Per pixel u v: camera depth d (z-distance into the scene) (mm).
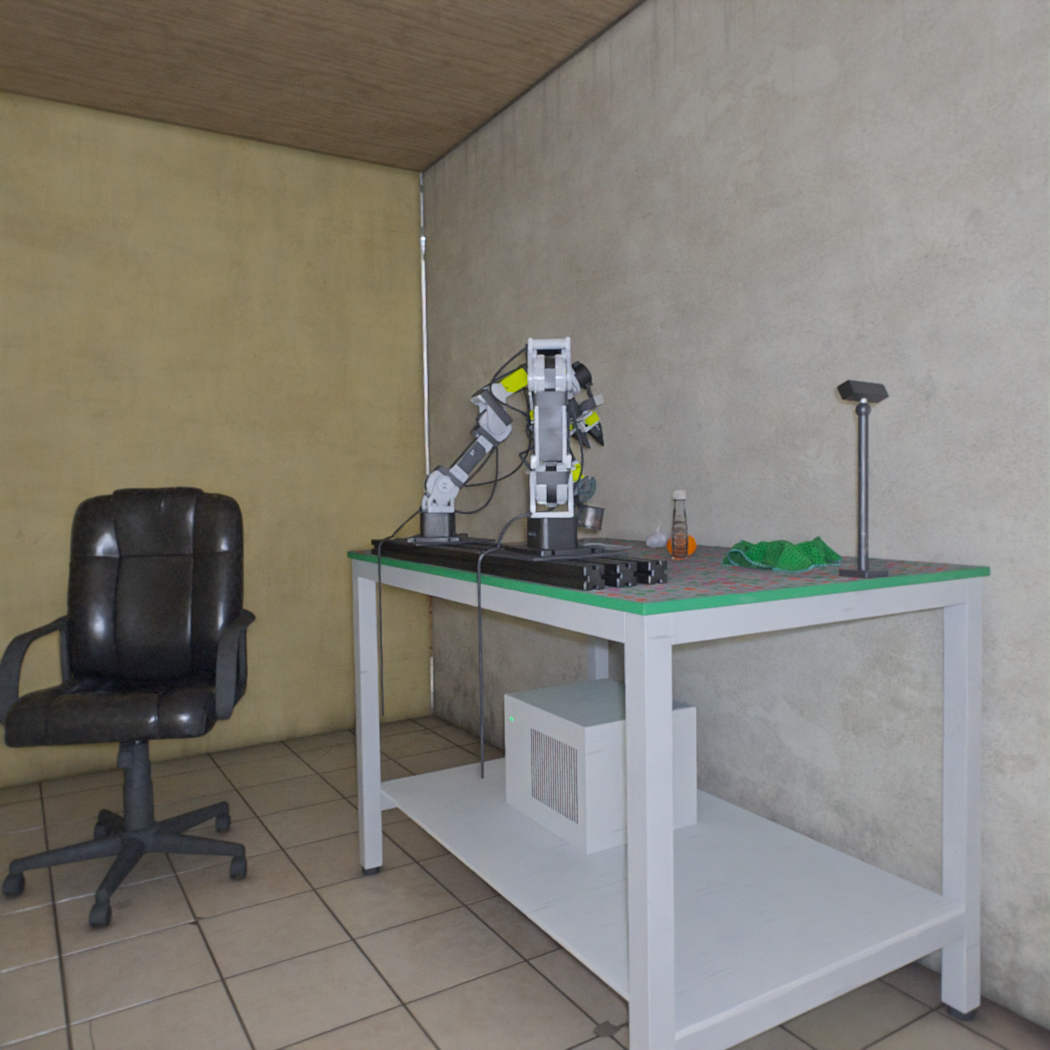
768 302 2165
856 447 1957
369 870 2345
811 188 2038
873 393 1492
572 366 2135
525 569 1539
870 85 1892
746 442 2247
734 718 2321
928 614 1819
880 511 1909
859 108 1918
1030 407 1622
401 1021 1699
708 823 2073
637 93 2573
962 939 1660
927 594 1562
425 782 2396
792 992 1409
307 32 2677
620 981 1419
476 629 3592
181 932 2057
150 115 3246
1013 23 1623
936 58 1758
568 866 1852
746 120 2206
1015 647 1663
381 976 1859
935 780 1819
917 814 1858
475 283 3489
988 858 1725
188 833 2654
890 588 1508
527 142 3111
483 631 3540
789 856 1883
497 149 3298
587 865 1855
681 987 1400
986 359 1691
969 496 1732
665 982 1269
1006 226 1648
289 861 2441
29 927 2093
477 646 3590
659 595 1298
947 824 1678
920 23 1785
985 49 1671
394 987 1815
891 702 1903
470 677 3656
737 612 1322
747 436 2243
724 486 2321
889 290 1870
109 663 2565
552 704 2103
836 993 1466
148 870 2398
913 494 1838
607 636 1312
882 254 1881
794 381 2103
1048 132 1577
